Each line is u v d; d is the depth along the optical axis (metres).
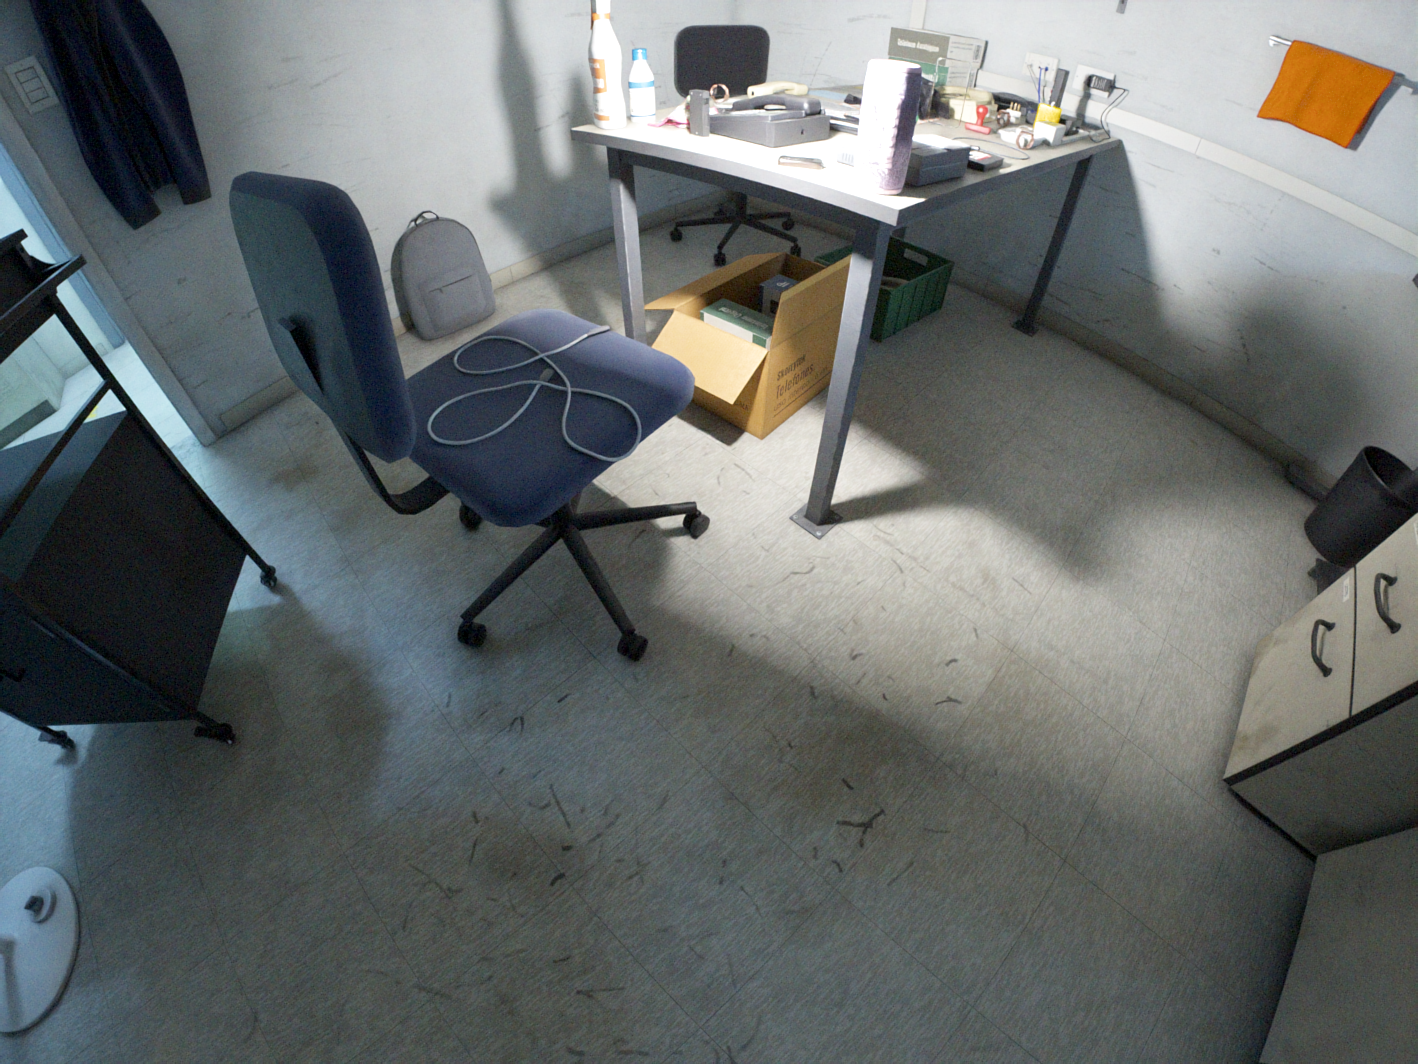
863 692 1.015
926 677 1.027
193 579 0.902
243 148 1.161
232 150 1.143
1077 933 0.708
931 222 1.979
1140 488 1.333
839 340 0.913
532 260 2.104
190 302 1.292
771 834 0.861
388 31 1.225
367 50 1.223
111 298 1.104
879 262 0.786
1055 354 1.746
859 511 1.294
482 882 0.810
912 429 1.477
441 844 0.847
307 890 0.778
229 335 1.437
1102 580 1.148
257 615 1.137
